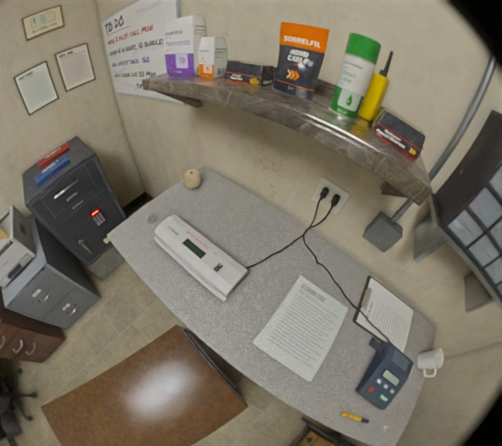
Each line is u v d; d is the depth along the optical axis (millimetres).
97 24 605
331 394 392
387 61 199
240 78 370
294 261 672
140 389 722
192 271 614
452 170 237
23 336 731
